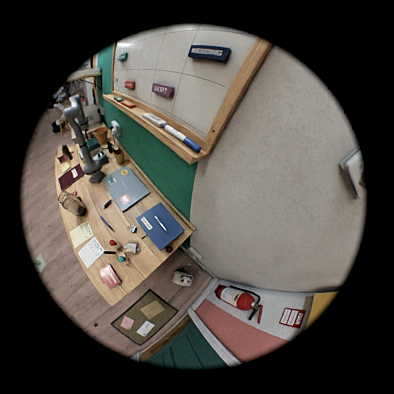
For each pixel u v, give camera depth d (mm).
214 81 139
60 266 504
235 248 449
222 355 184
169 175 478
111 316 503
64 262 558
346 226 87
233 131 199
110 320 468
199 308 754
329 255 133
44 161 843
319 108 62
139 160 629
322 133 81
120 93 335
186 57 120
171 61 140
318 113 69
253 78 103
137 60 166
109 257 384
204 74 137
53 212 716
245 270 509
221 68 112
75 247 320
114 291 308
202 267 1124
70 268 569
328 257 137
